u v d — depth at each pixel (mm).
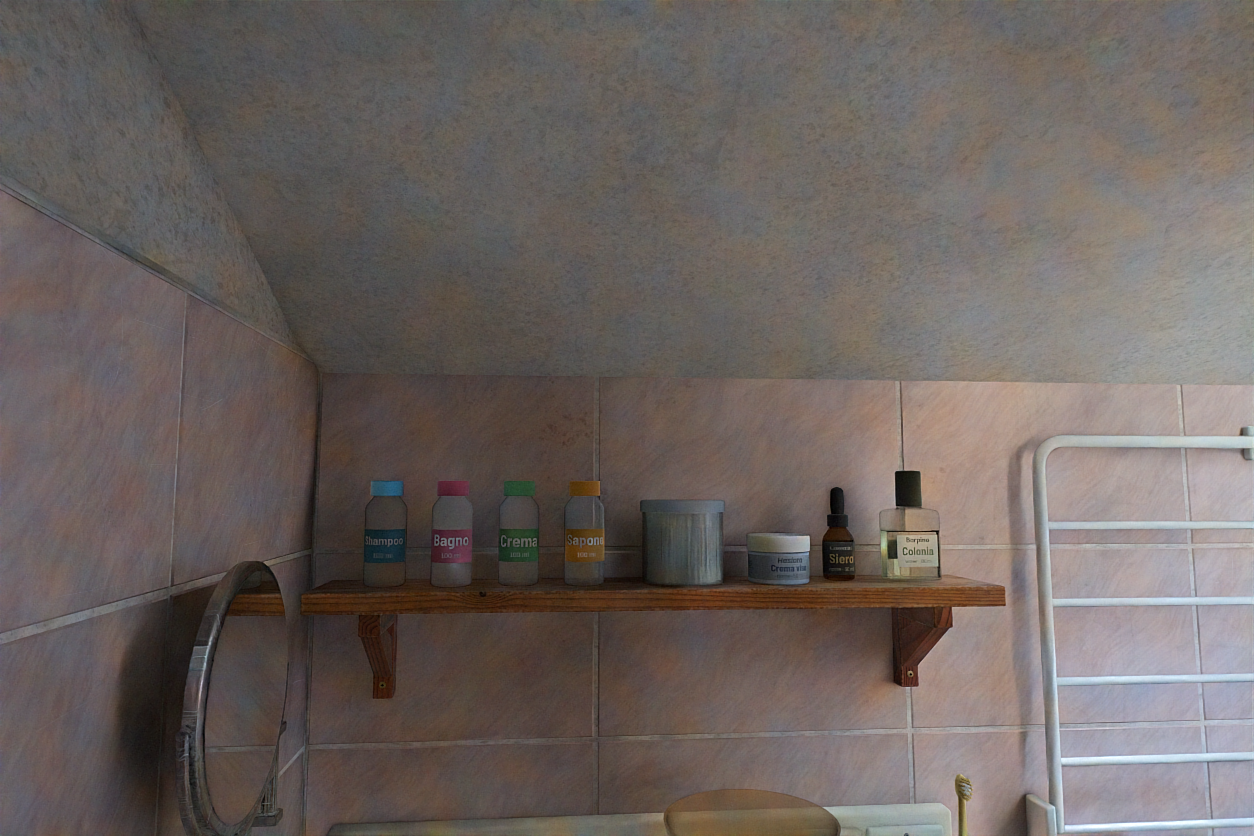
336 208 658
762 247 722
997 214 692
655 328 836
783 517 927
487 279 751
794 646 913
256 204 651
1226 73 565
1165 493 973
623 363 899
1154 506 970
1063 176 653
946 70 555
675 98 569
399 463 893
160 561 521
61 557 412
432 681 873
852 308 815
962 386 963
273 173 621
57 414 408
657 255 728
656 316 816
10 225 370
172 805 542
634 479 915
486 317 808
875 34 527
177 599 546
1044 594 916
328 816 849
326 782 853
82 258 428
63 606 414
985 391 965
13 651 375
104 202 464
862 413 948
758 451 932
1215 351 918
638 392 926
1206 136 618
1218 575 968
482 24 511
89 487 437
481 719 874
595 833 849
